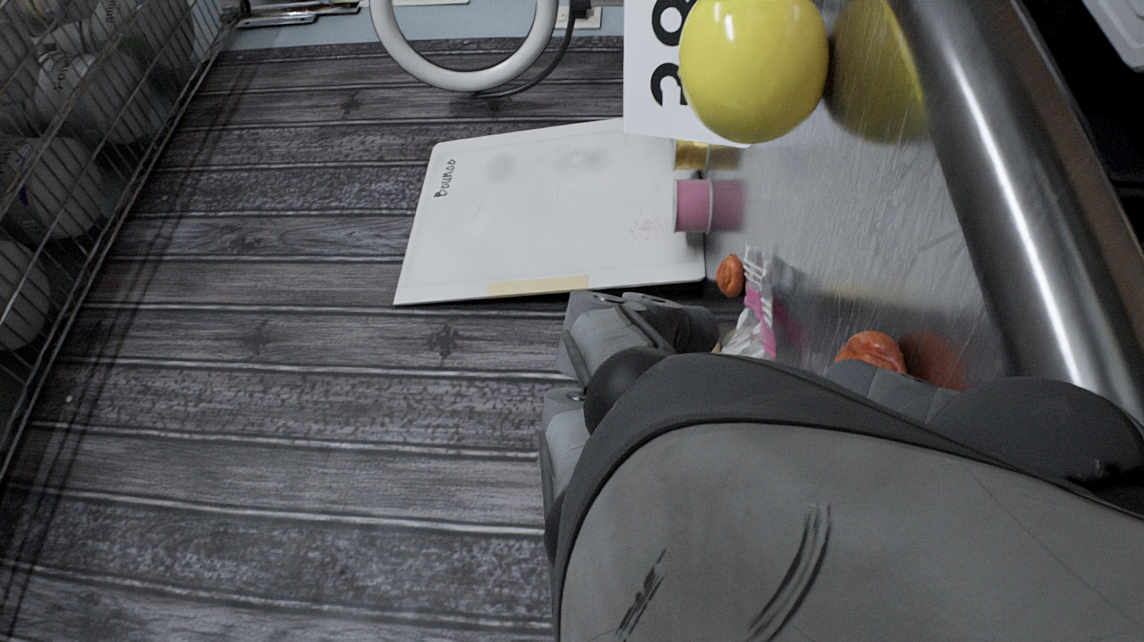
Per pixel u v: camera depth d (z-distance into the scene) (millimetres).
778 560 66
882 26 226
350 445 795
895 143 216
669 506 79
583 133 995
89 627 685
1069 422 69
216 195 1038
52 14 885
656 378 92
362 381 840
